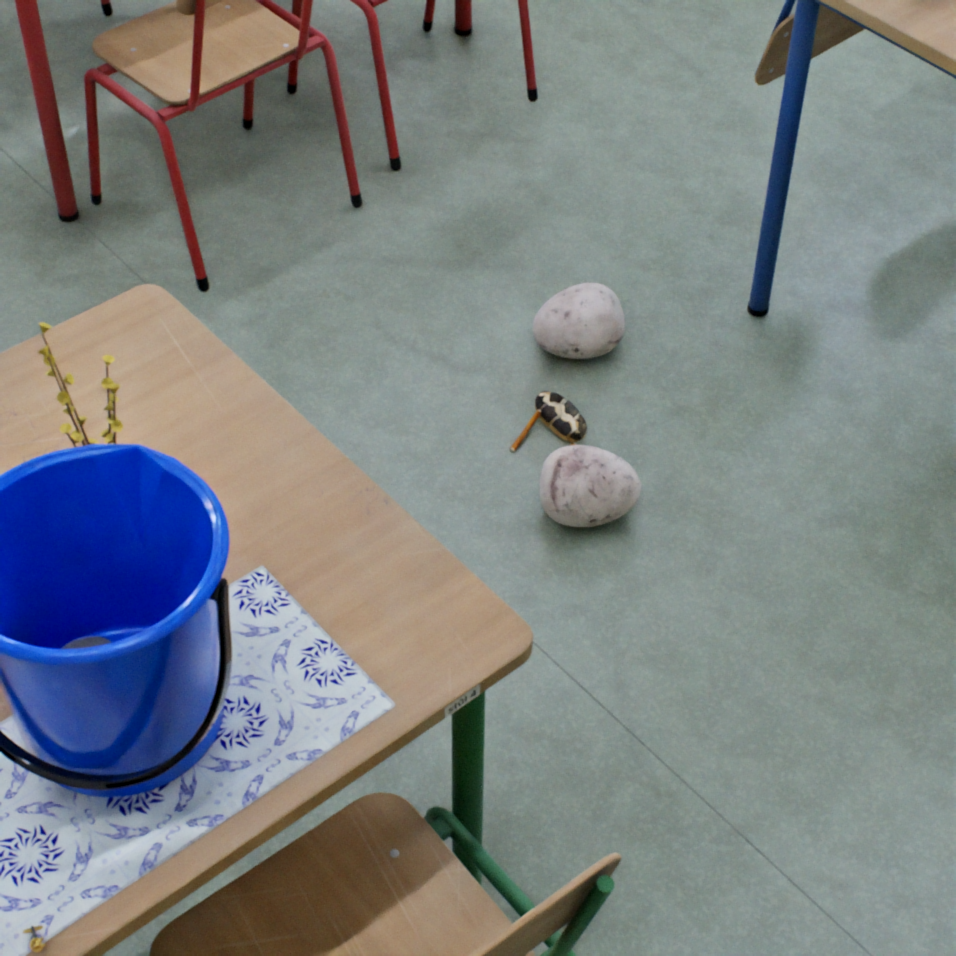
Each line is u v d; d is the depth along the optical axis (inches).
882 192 143.83
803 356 129.67
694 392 126.79
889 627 111.79
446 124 149.65
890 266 137.16
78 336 88.48
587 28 160.54
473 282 135.07
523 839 100.48
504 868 99.14
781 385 127.44
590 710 106.90
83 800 69.27
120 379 86.32
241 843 68.07
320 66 155.56
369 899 78.74
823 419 125.02
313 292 133.96
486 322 131.82
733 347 130.26
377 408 125.15
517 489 119.78
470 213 141.09
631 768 103.99
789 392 126.94
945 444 123.43
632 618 112.00
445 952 76.97
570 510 114.06
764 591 113.73
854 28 131.86
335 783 70.26
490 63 156.29
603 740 105.37
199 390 85.85
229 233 138.85
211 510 66.14
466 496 119.26
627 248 138.25
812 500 119.46
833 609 112.76
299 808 69.44
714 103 152.43
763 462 121.93
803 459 122.19
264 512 80.25
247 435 83.72
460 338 130.52
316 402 125.49
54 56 156.07
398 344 129.95
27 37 127.27
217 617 64.18
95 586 72.88
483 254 137.47
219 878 98.43
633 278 135.68
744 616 112.25
